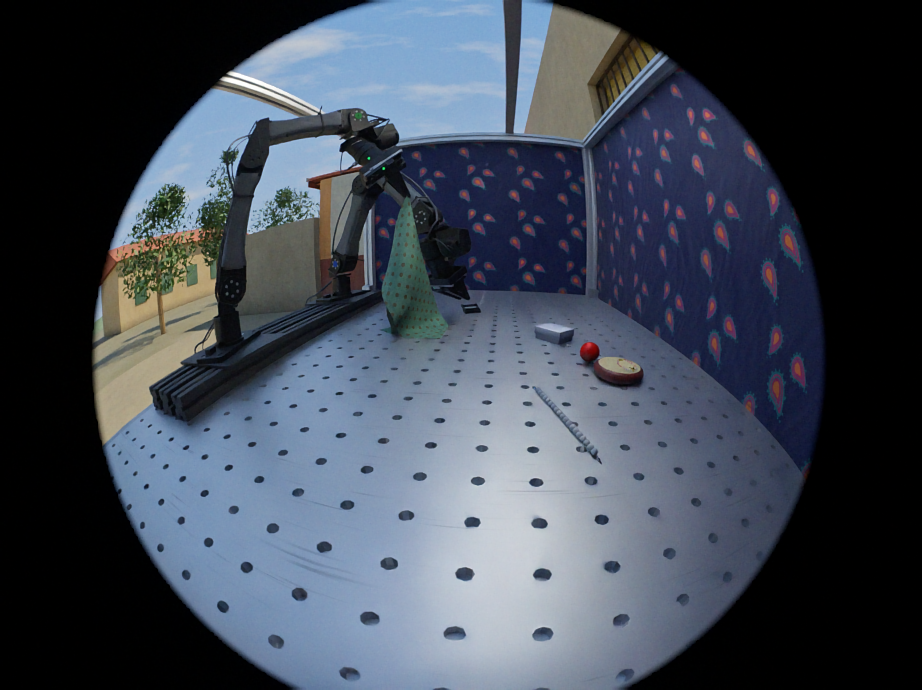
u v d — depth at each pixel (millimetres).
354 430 344
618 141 759
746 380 333
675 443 288
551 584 158
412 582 165
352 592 150
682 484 224
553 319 855
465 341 662
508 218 1267
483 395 428
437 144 1181
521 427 350
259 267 5386
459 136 1132
